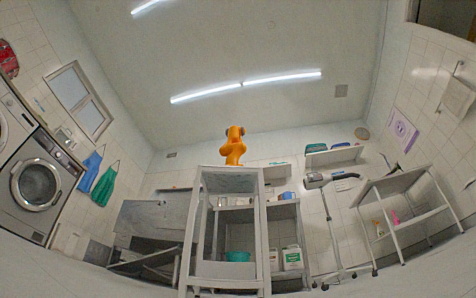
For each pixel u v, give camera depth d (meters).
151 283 1.114
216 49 2.015
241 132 1.744
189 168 2.830
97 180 1.803
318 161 2.272
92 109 1.898
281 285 1.377
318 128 2.903
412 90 1.425
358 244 1.471
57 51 1.123
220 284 0.630
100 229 1.639
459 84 0.727
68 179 0.996
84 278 0.419
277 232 1.826
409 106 1.543
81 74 1.628
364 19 1.589
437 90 1.045
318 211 1.893
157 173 2.893
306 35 1.868
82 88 1.695
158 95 2.461
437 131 1.144
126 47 1.805
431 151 1.261
